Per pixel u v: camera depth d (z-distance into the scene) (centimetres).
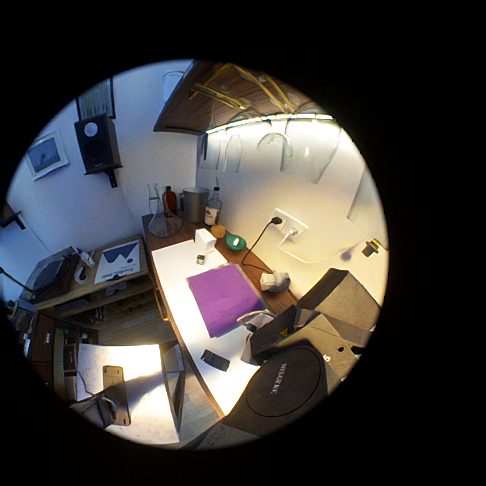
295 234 22.7
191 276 35.2
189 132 39.0
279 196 27.1
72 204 39.3
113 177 44.2
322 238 18.3
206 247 40.3
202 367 16.8
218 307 27.7
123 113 21.9
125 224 69.7
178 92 9.6
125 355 20.8
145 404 11.4
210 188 60.0
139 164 47.2
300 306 7.1
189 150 52.7
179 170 60.9
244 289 31.8
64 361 26.2
